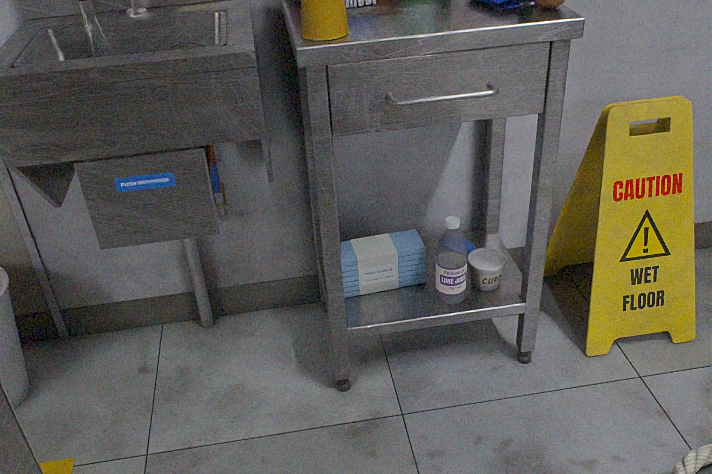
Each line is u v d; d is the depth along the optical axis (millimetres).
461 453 1549
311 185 1749
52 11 1475
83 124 1245
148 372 1821
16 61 1246
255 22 1569
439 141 1804
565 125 1836
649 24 1718
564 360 1774
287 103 1684
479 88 1338
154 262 1870
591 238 1965
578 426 1594
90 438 1644
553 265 2033
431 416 1643
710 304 1924
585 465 1504
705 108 1874
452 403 1674
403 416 1649
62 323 1924
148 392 1760
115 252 1835
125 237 1380
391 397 1701
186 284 1924
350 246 1709
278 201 1827
